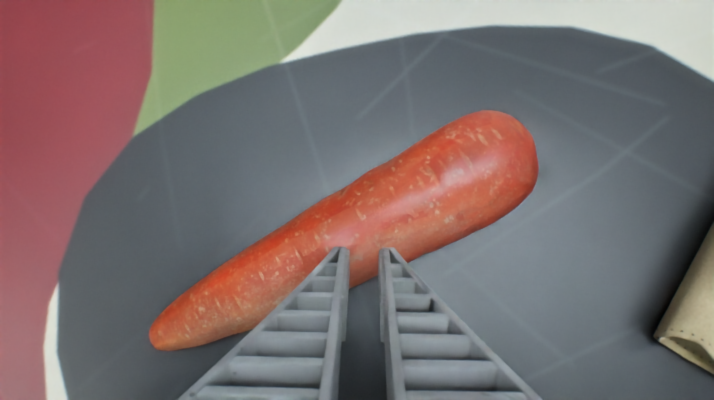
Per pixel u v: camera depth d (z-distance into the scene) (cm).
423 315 12.3
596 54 21.2
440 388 10.4
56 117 22.8
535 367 20.2
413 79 21.7
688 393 19.6
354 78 21.9
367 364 20.7
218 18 22.6
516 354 20.3
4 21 23.4
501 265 20.7
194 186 22.0
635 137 20.7
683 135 20.6
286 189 21.6
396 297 13.2
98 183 22.3
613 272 20.3
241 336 21.2
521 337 20.3
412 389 10.4
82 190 22.4
